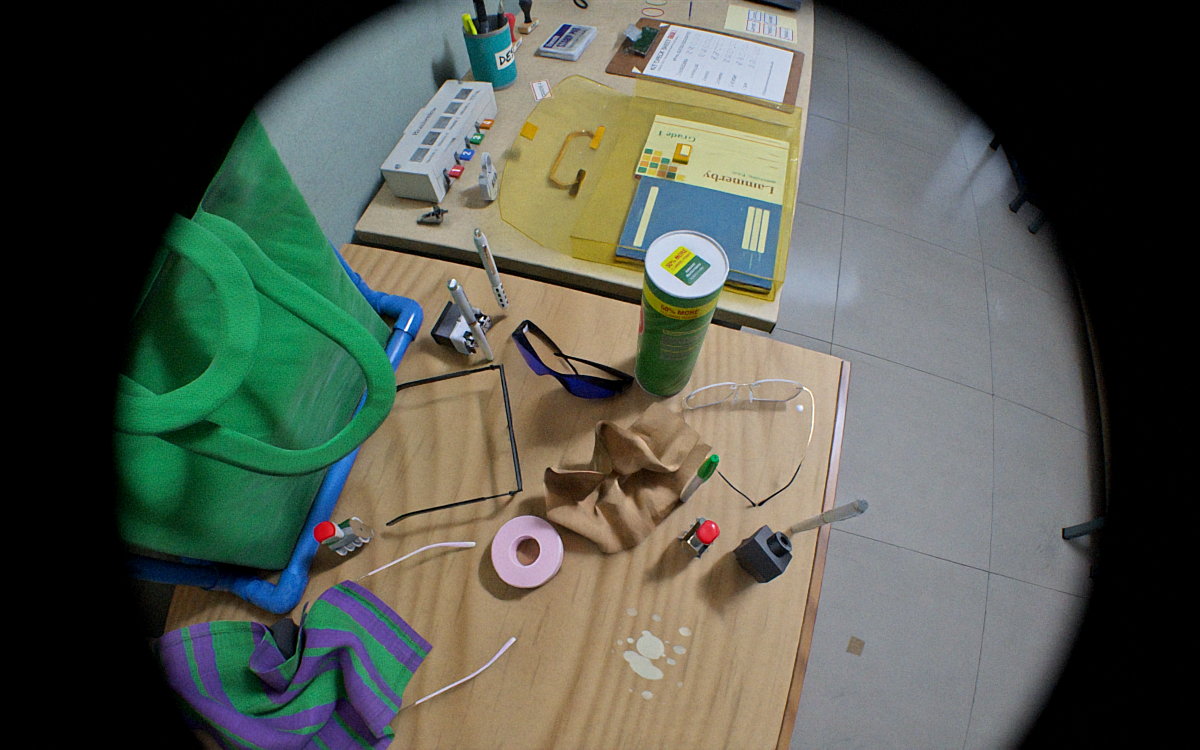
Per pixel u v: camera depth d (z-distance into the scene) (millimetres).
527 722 399
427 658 416
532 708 403
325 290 374
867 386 1335
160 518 275
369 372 309
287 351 355
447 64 672
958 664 1088
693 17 744
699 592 434
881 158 1654
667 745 392
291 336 355
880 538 1196
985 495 1229
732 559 443
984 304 1437
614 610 429
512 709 402
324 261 365
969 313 1423
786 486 438
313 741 388
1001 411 1311
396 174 547
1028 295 1458
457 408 493
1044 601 1128
